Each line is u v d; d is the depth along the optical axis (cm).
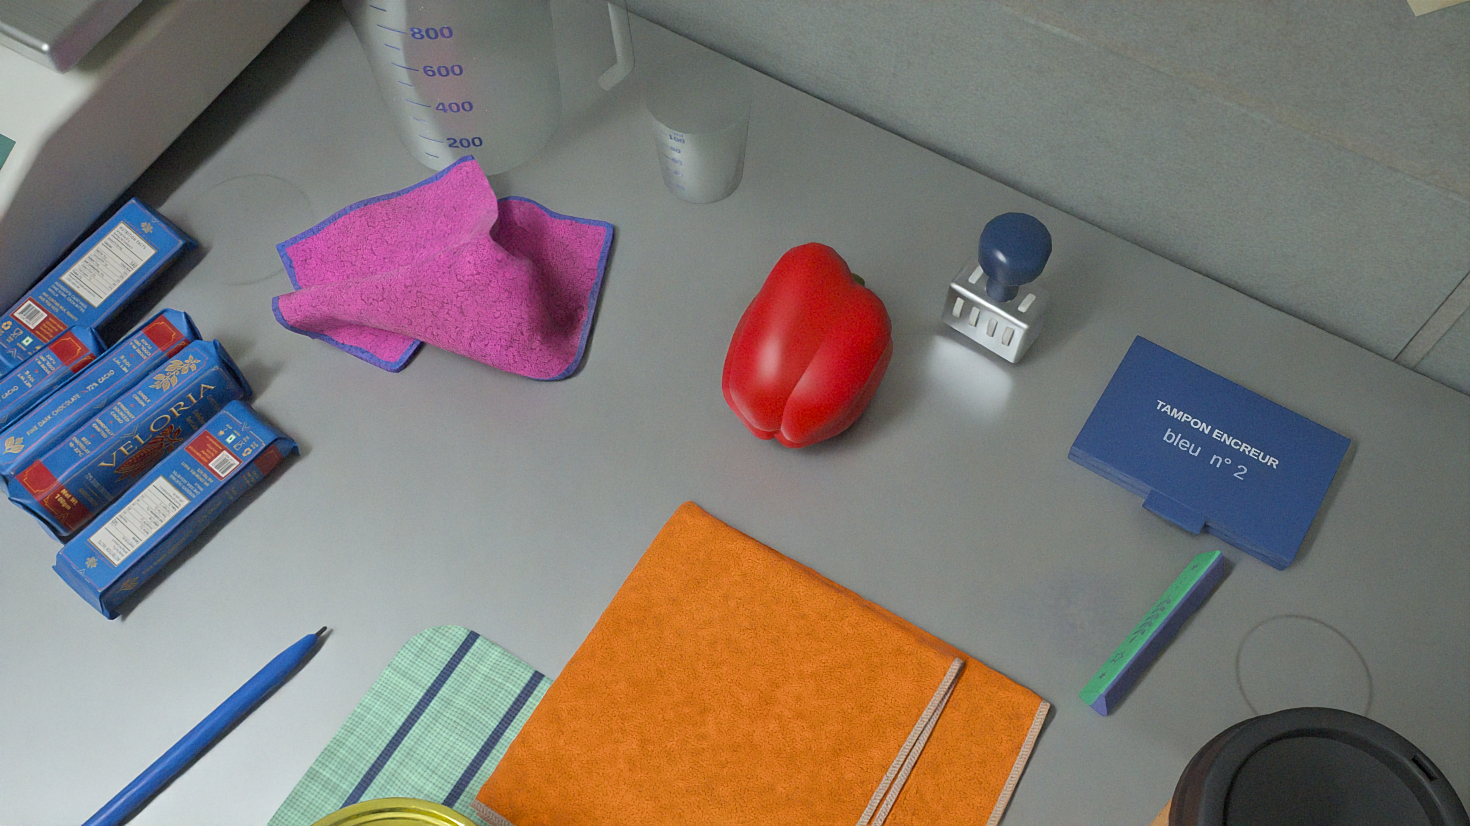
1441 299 64.9
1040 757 57.9
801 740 57.5
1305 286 69.1
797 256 61.7
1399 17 54.5
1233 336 67.7
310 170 73.5
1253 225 67.8
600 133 74.5
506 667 59.9
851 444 65.1
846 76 75.9
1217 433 63.5
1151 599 61.2
